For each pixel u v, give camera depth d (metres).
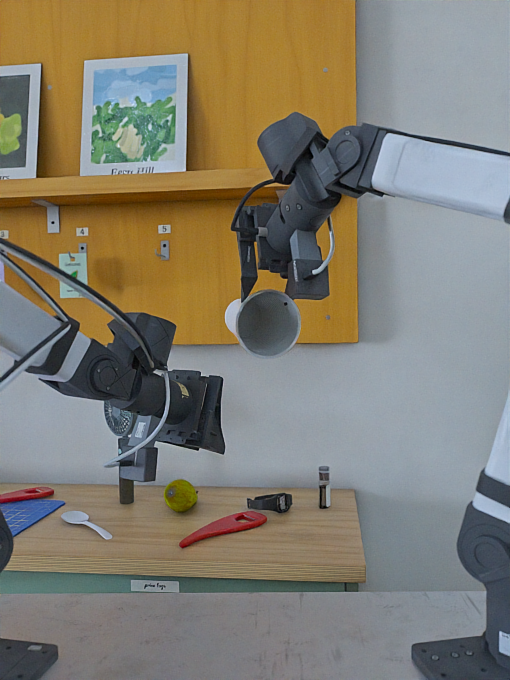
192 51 1.167
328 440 1.226
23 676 0.552
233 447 1.250
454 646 0.591
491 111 1.160
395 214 1.190
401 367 1.202
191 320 1.191
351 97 1.136
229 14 1.155
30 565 0.906
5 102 1.199
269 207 0.779
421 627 0.646
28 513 1.089
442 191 0.580
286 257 0.751
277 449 1.239
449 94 1.168
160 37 1.173
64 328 0.623
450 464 1.200
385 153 0.603
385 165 0.603
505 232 1.167
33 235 1.221
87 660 0.594
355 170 0.620
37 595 0.735
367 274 1.202
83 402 1.283
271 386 1.235
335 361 1.217
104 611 0.693
